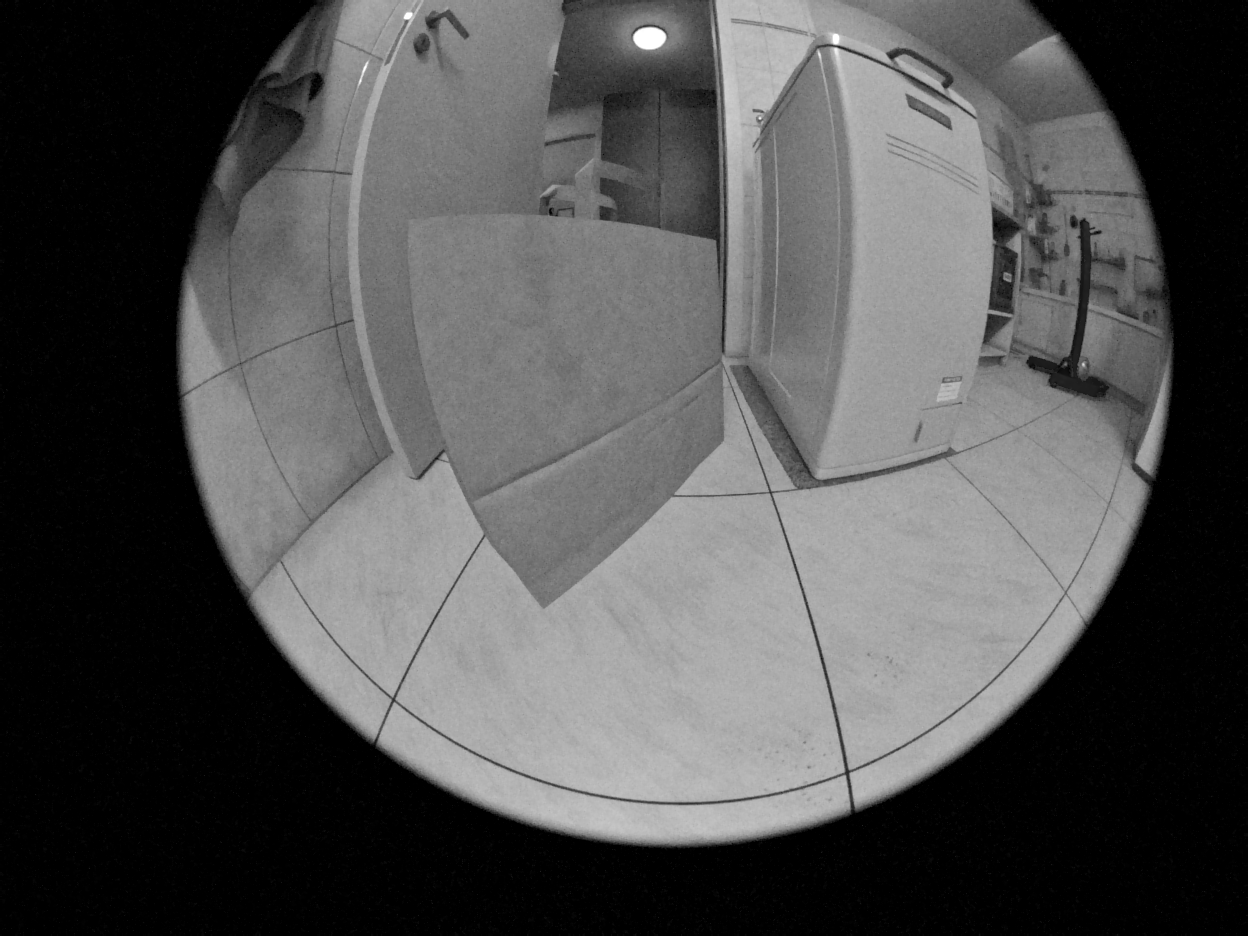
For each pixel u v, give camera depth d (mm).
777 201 630
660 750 65
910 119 246
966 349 354
